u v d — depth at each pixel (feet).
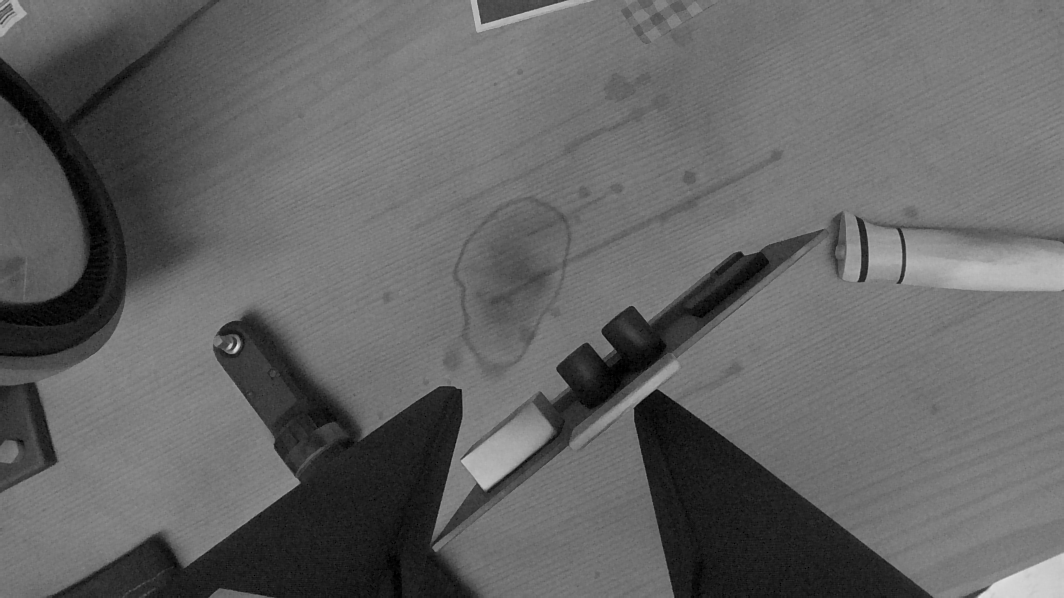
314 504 0.337
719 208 1.367
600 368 0.477
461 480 1.363
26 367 0.936
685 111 1.413
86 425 1.523
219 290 1.524
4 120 1.050
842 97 1.363
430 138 1.499
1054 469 1.194
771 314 1.317
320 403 1.440
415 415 0.452
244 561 0.290
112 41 1.661
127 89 1.655
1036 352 1.229
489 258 1.431
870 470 1.242
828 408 1.271
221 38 1.635
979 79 1.325
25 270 0.964
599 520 1.306
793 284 1.319
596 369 0.475
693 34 1.438
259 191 1.548
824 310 1.302
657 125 1.418
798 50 1.394
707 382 1.315
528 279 1.409
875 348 1.275
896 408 1.252
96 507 1.486
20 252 0.960
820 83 1.375
